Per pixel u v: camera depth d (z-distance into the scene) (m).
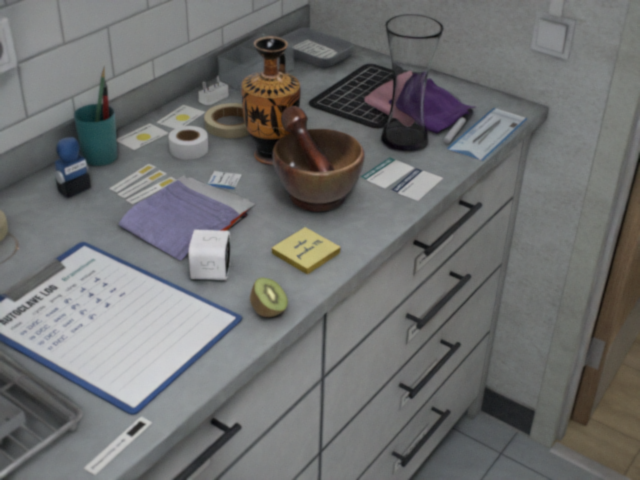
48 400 1.143
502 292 2.165
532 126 1.818
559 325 2.099
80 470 1.086
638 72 1.703
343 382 1.576
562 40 1.764
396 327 1.682
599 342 2.200
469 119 1.807
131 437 1.127
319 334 1.430
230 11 1.897
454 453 2.285
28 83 1.539
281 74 1.586
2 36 1.409
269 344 1.270
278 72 1.578
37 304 1.320
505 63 1.876
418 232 1.602
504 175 1.856
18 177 1.585
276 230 1.489
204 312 1.315
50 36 1.540
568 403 2.249
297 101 1.587
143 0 1.684
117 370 1.216
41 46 1.532
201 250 1.345
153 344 1.258
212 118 1.745
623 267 2.062
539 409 2.261
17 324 1.284
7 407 1.118
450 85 1.925
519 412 2.315
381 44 2.041
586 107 1.813
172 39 1.786
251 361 1.243
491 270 2.016
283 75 1.588
